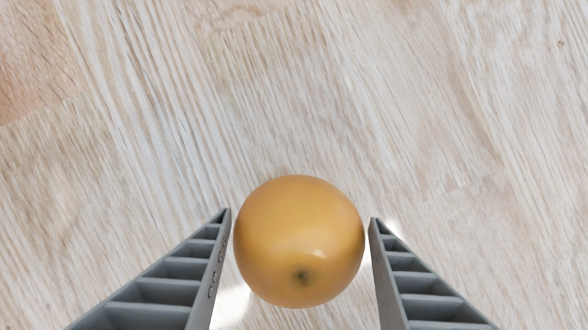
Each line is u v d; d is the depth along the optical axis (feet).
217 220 0.516
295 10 1.083
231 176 1.093
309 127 1.095
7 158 1.073
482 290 1.126
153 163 1.086
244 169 1.094
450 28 1.098
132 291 0.392
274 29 1.083
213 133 1.088
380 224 0.524
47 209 1.081
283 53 1.086
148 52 1.075
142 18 1.071
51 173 1.078
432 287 0.438
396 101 1.100
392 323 0.396
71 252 1.087
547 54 1.109
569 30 1.109
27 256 1.084
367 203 1.108
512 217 1.122
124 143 1.081
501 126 1.112
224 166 1.092
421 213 1.113
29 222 1.081
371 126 1.101
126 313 0.365
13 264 1.083
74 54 1.069
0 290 1.085
